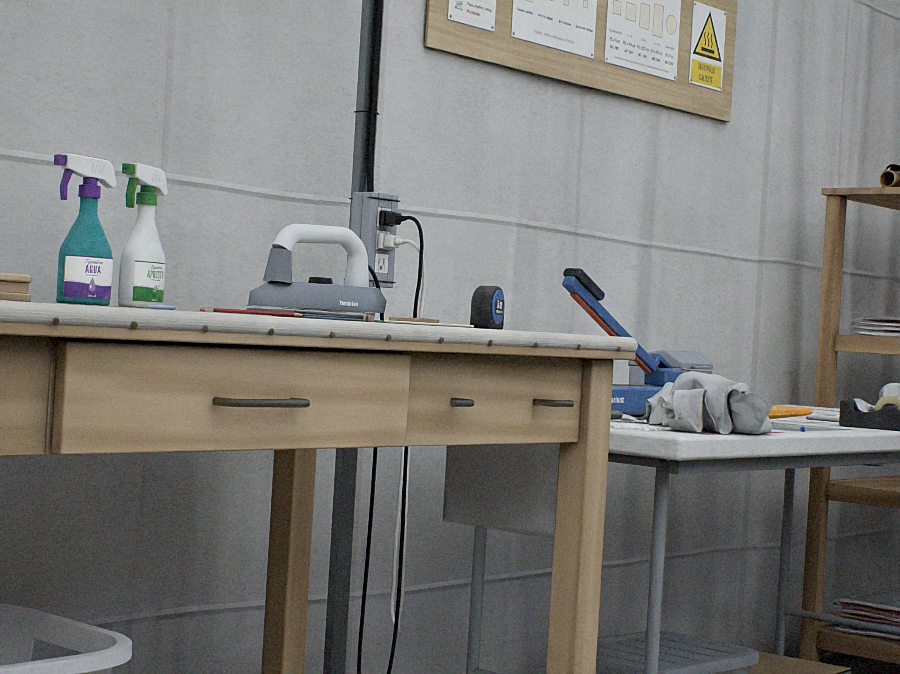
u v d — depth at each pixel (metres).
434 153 3.376
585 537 2.450
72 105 2.704
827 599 4.745
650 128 3.956
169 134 2.864
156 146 2.844
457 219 3.443
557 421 2.414
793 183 4.486
